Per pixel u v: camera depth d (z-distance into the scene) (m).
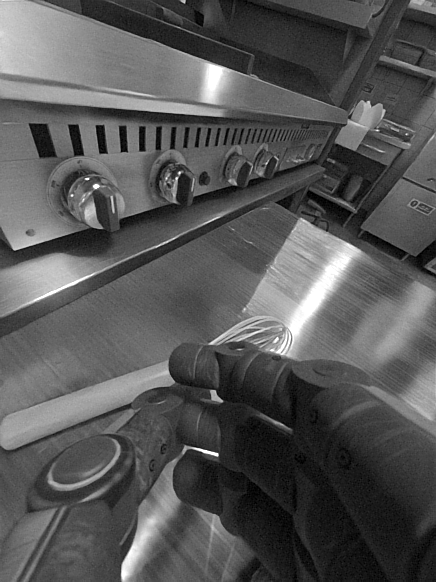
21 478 0.142
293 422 0.069
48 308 0.242
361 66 0.842
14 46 0.135
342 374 0.066
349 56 0.853
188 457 0.112
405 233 2.125
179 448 0.104
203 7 1.036
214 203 0.482
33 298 0.226
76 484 0.061
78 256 0.279
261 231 0.453
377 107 1.957
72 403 0.154
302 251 0.441
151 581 0.129
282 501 0.072
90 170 0.243
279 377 0.074
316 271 0.405
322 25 0.853
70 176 0.230
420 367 0.307
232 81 0.303
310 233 0.509
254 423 0.091
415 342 0.342
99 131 0.251
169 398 0.109
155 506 0.149
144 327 0.237
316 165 1.031
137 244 0.324
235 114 0.323
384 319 0.360
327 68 0.903
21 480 0.142
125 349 0.216
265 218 0.499
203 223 0.414
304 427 0.061
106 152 0.250
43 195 0.223
